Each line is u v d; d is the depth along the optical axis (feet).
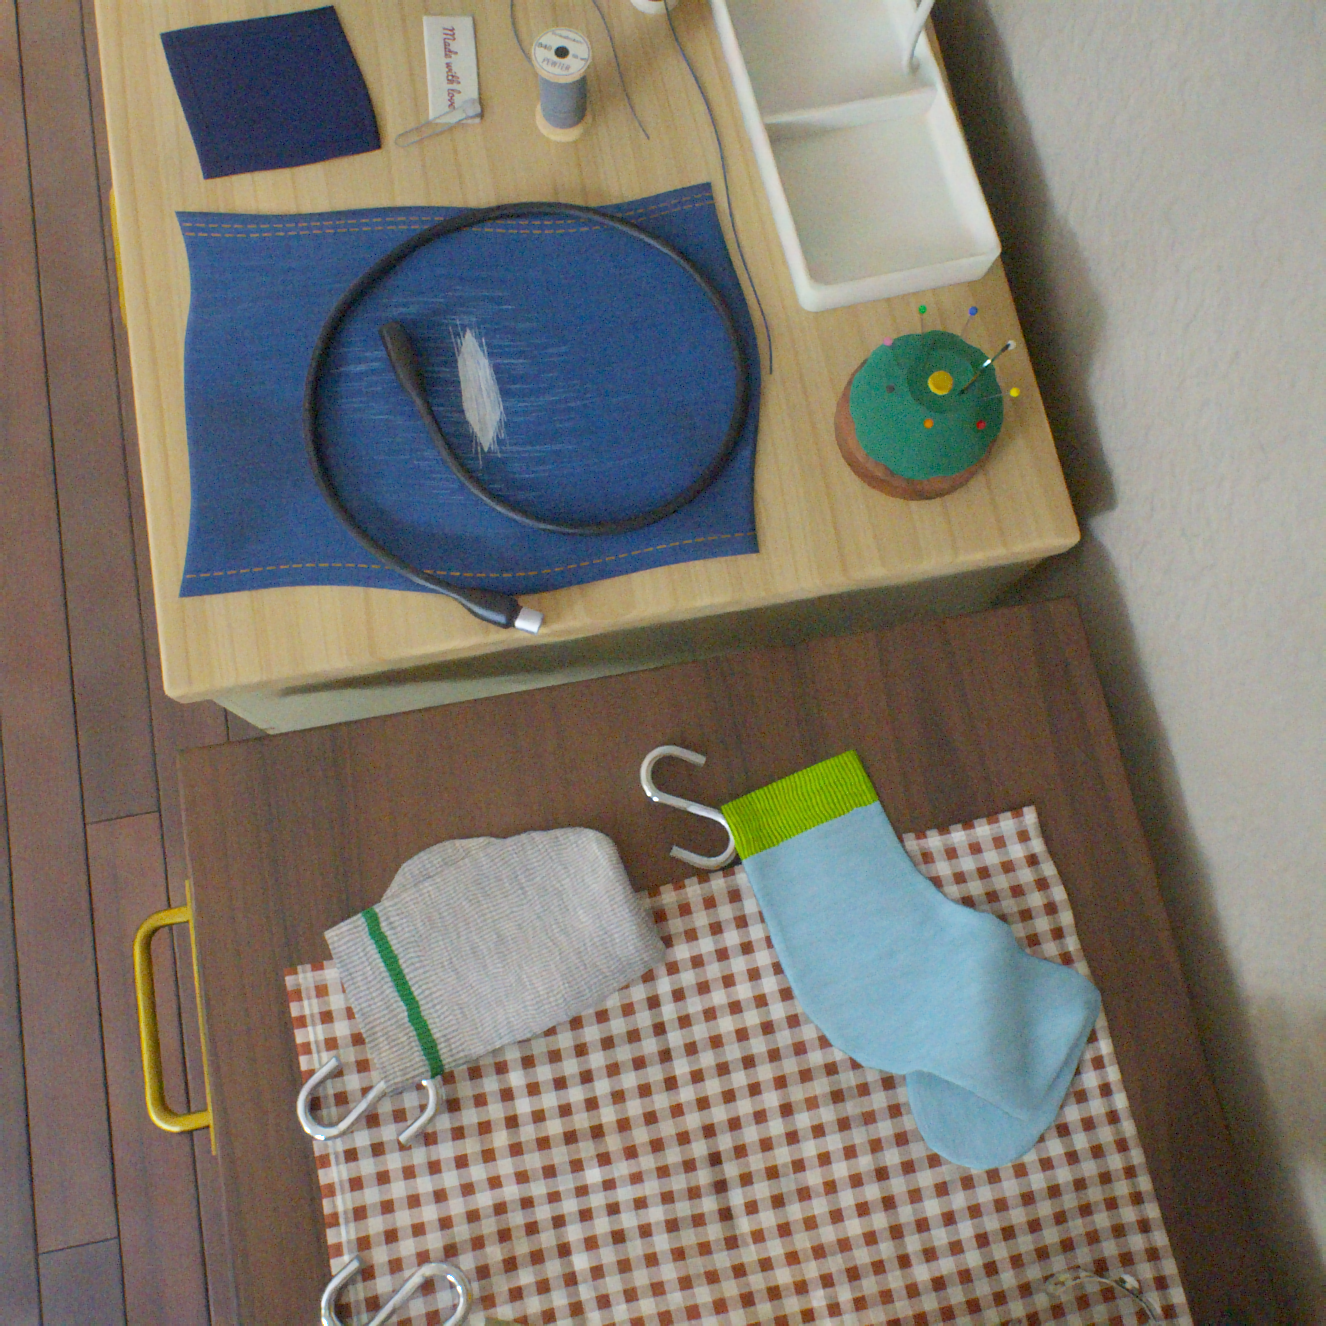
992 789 1.735
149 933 1.654
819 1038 1.637
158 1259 3.781
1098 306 1.782
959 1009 1.580
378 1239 1.551
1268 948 1.633
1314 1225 1.641
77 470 4.390
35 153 4.692
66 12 4.851
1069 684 1.778
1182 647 1.717
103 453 4.410
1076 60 1.722
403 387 1.729
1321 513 1.369
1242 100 1.379
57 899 4.027
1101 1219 1.597
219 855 1.663
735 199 1.865
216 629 1.665
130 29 1.888
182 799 1.681
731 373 1.786
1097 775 1.747
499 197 1.847
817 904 1.668
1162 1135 1.629
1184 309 1.566
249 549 1.690
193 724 4.187
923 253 1.843
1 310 4.527
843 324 1.822
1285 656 1.482
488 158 1.863
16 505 4.348
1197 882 1.791
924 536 1.746
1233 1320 1.577
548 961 1.604
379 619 1.679
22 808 4.093
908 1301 1.562
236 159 1.837
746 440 1.760
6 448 4.398
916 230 1.852
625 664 2.082
